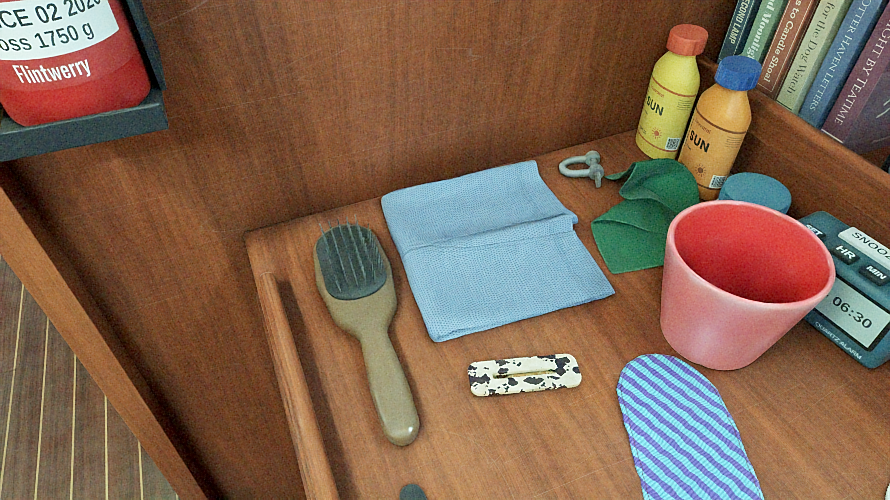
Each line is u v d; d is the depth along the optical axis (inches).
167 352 26.29
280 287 21.42
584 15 23.03
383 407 17.26
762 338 16.94
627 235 22.97
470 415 17.79
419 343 19.63
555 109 25.57
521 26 22.29
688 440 17.06
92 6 13.80
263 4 18.39
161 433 27.58
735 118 21.82
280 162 22.18
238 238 23.72
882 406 17.93
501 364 18.68
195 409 29.47
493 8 21.38
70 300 21.11
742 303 15.88
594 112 26.55
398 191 24.09
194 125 20.05
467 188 24.37
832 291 18.60
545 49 23.37
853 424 17.53
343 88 21.19
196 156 20.79
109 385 24.43
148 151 20.05
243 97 20.05
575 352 19.32
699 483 16.20
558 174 25.79
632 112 27.45
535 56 23.40
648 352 19.30
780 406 17.93
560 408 17.92
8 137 14.23
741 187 22.14
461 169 25.77
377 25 20.16
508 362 18.73
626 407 17.72
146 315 24.52
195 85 19.21
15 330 60.32
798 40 22.85
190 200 21.82
